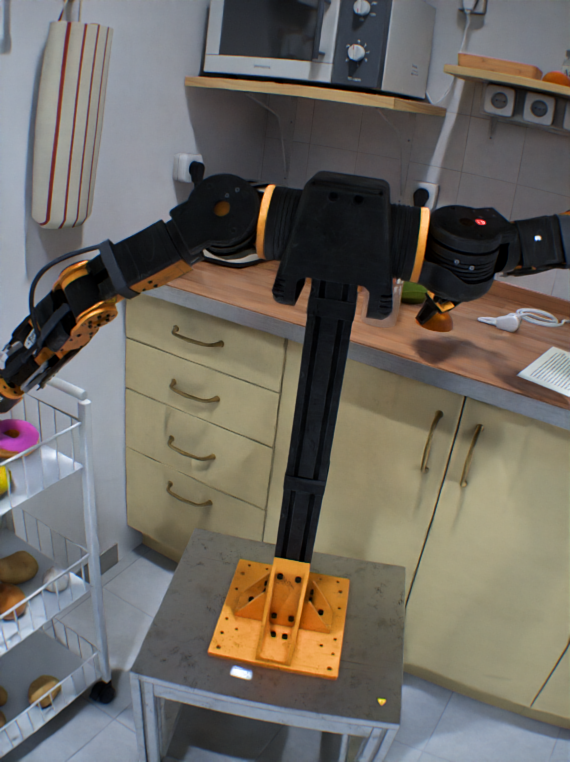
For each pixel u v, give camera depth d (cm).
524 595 121.8
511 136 148.3
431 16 140.4
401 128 162.1
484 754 128.3
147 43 130.3
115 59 124.0
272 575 100.2
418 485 127.0
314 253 77.2
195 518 164.0
